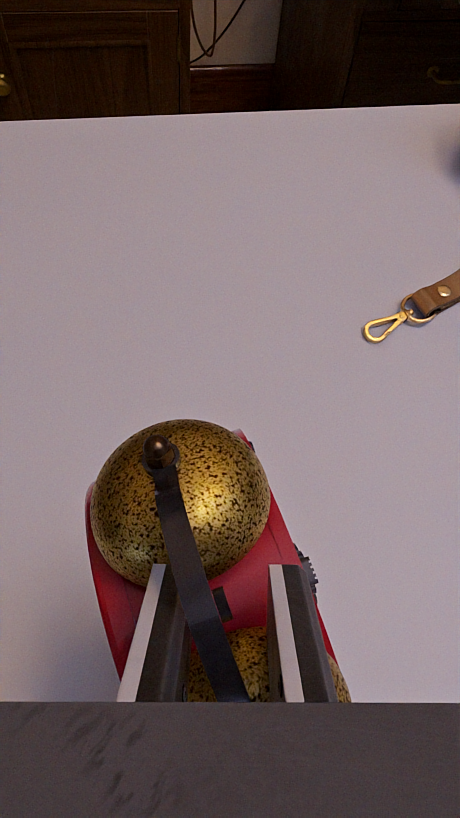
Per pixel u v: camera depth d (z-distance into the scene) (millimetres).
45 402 423
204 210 515
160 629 122
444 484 415
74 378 433
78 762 77
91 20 1121
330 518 398
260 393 438
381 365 456
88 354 443
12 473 398
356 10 1005
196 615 122
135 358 444
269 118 575
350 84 1120
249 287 481
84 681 344
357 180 545
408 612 374
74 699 340
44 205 506
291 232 511
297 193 532
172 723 83
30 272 473
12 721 83
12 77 1191
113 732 81
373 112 589
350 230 516
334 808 72
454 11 1033
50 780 75
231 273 486
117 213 507
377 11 1014
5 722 83
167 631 121
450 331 474
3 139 538
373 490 409
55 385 429
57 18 1110
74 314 458
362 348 462
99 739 80
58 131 547
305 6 1248
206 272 485
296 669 110
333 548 389
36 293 464
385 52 1076
